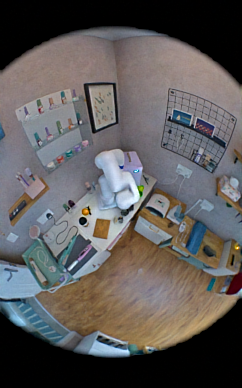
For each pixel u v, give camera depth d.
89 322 0.547
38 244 0.680
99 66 0.326
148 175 1.086
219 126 0.312
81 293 0.904
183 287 0.790
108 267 1.164
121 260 1.217
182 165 0.748
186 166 0.724
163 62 0.203
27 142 0.374
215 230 0.802
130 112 0.715
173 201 0.999
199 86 0.212
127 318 0.610
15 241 0.501
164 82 0.350
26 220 0.562
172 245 0.957
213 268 0.614
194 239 0.804
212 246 0.731
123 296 0.876
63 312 0.618
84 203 0.931
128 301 0.816
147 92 0.489
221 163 0.454
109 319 0.610
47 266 0.567
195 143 0.541
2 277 0.231
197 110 0.354
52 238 0.715
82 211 0.804
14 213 0.375
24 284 0.477
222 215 0.645
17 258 0.532
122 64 0.349
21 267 0.434
